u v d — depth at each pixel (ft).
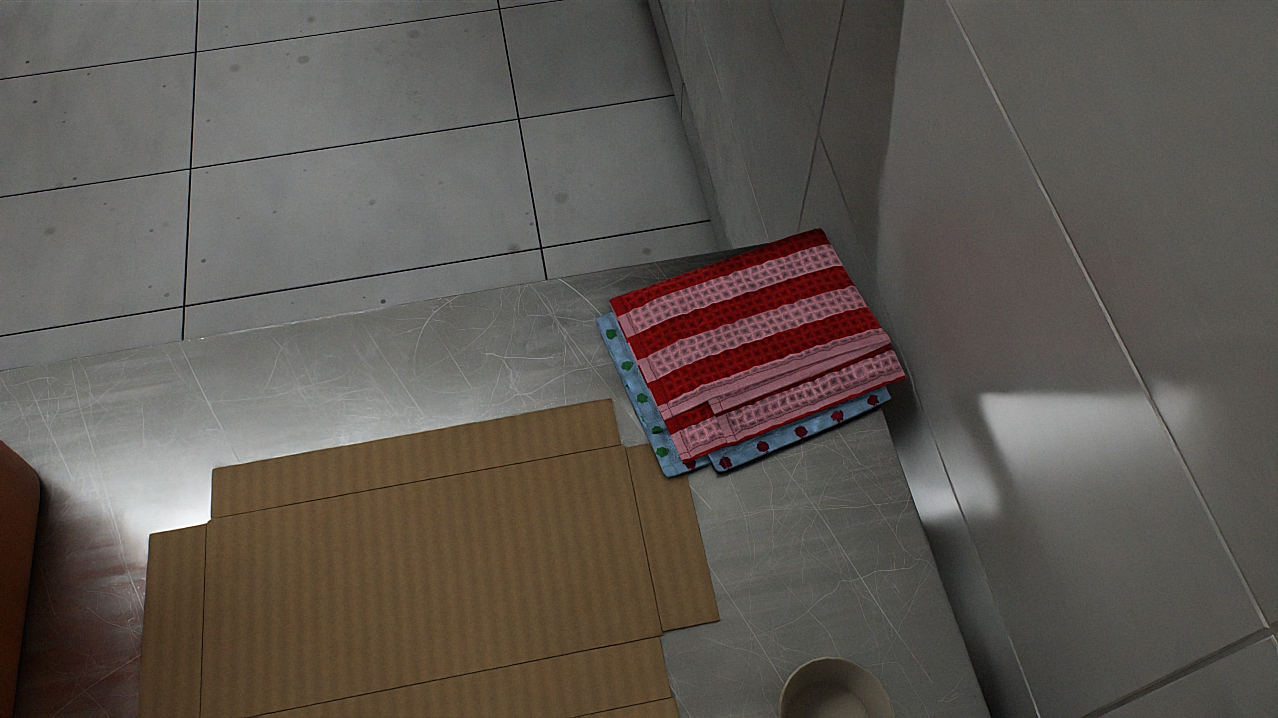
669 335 2.756
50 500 2.638
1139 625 1.862
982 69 2.102
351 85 6.192
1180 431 1.632
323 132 6.000
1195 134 1.472
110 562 2.548
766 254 2.875
